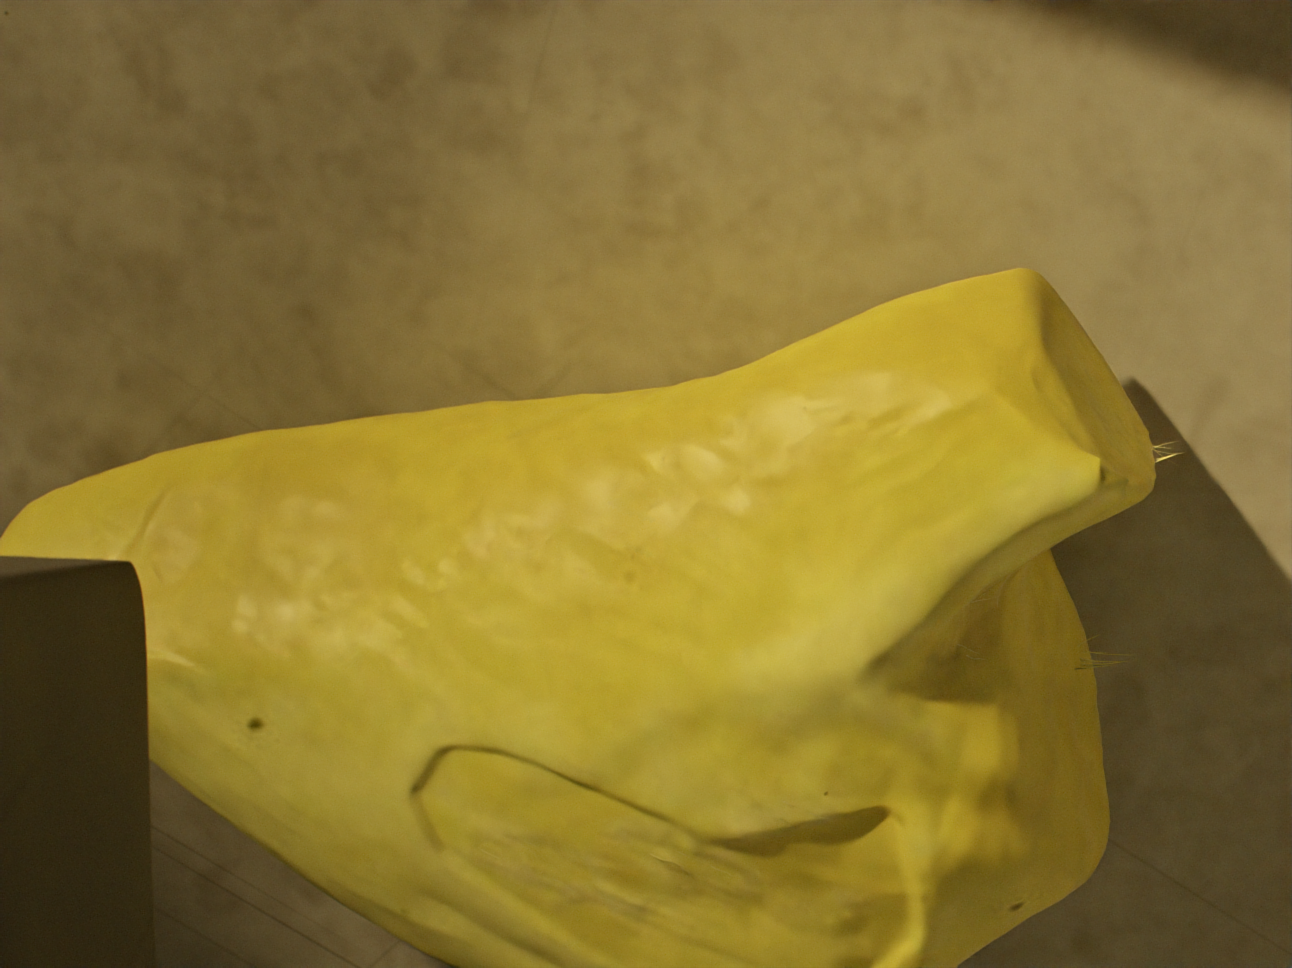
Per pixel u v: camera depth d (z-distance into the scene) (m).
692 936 0.194
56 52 0.192
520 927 0.193
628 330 0.206
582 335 0.206
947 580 0.185
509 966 0.196
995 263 0.204
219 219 0.199
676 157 0.199
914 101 0.198
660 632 0.184
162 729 0.190
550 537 0.185
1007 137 0.200
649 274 0.203
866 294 0.205
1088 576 0.218
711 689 0.184
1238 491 0.215
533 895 0.192
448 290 0.203
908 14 0.194
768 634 0.184
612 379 0.208
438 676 0.185
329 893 0.196
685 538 0.185
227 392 0.206
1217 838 0.231
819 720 0.186
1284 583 0.219
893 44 0.196
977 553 0.186
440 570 0.186
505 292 0.204
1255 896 0.234
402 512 0.189
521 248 0.202
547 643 0.184
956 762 0.190
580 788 0.187
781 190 0.201
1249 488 0.215
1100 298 0.206
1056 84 0.198
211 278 0.202
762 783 0.187
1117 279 0.205
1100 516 0.190
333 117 0.196
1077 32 0.196
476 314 0.204
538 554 0.185
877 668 0.185
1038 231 0.203
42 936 0.084
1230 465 0.214
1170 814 0.230
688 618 0.184
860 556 0.184
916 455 0.185
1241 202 0.203
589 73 0.195
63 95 0.194
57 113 0.194
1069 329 0.198
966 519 0.185
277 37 0.193
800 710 0.185
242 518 0.192
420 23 0.193
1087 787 0.206
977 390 0.185
